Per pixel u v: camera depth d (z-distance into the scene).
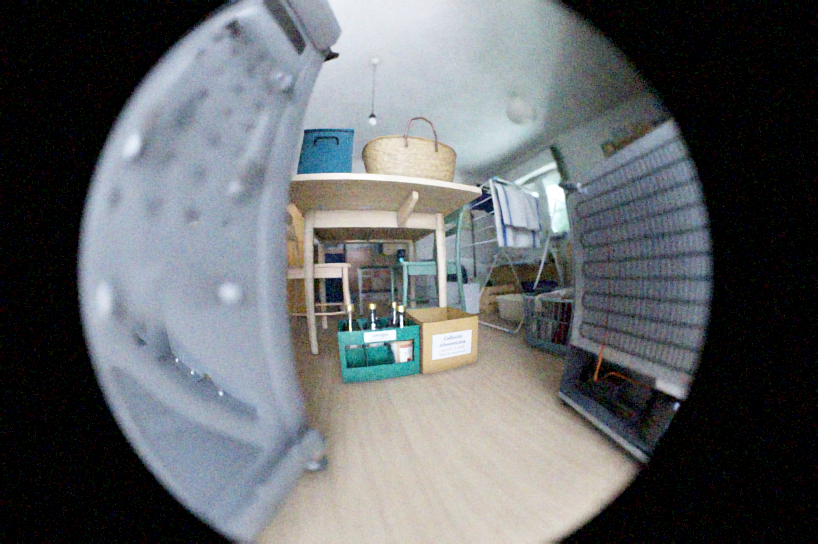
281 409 0.197
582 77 0.670
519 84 1.316
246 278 0.180
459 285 1.148
